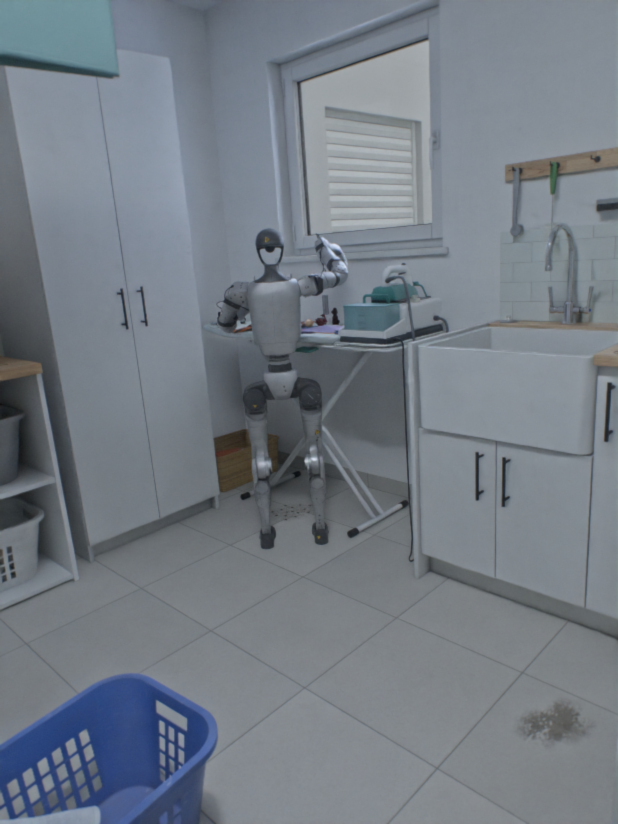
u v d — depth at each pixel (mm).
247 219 3443
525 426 1893
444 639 1981
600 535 1825
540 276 2366
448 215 2586
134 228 2584
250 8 3072
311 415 2592
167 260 2715
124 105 2483
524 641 1942
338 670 1873
